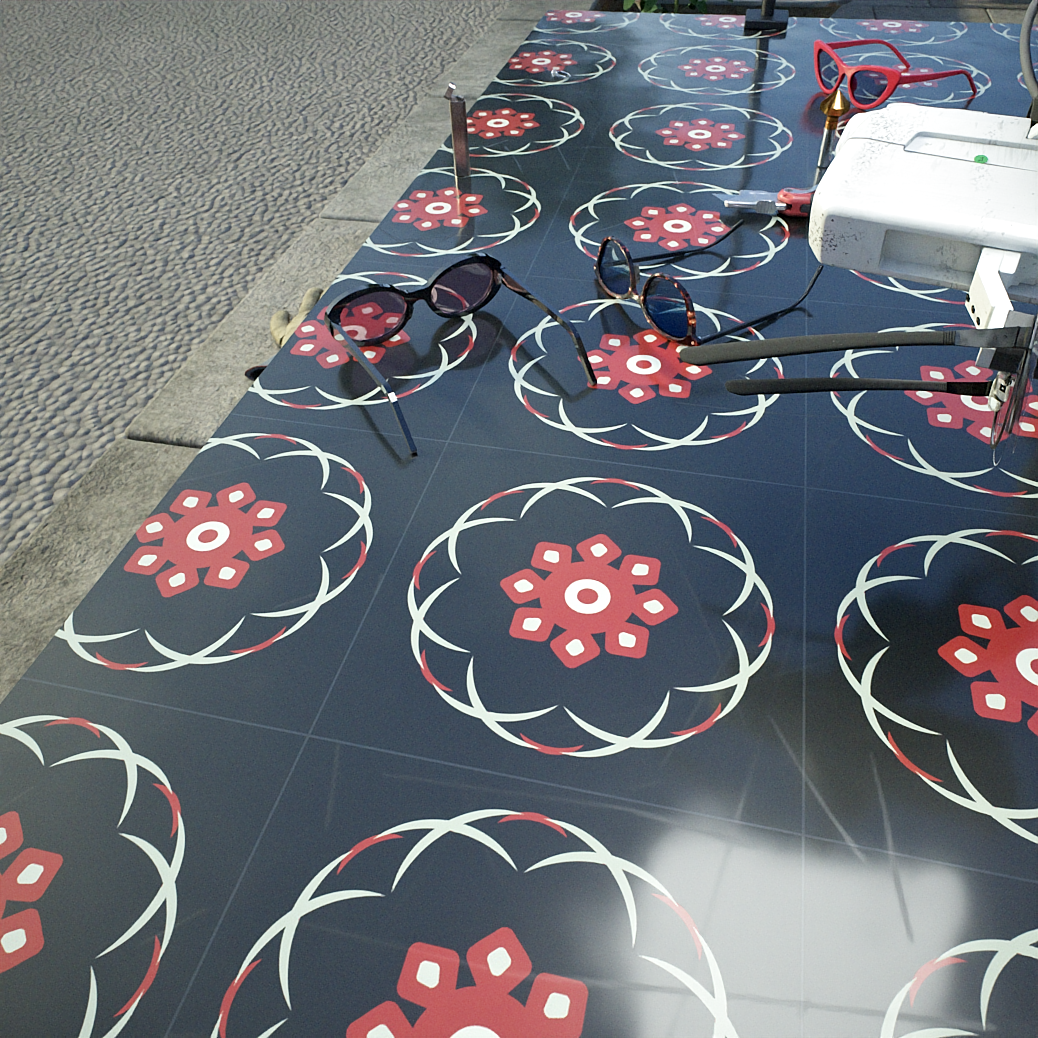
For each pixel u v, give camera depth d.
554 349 0.660
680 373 0.632
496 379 0.633
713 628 0.461
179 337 2.202
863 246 0.382
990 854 0.368
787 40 1.205
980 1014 0.324
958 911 0.352
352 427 0.597
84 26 4.380
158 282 2.415
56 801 0.399
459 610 0.475
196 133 3.243
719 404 0.603
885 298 0.699
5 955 0.350
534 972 0.340
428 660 0.451
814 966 0.338
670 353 0.651
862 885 0.360
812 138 0.946
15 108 3.509
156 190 2.873
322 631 0.467
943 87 1.050
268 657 0.456
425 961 0.344
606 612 0.471
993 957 0.339
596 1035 0.323
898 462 0.553
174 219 2.707
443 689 0.438
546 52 1.199
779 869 0.366
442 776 0.402
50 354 2.162
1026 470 0.544
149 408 1.123
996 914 0.350
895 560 0.492
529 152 0.942
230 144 3.152
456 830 0.383
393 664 0.450
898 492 0.533
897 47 1.168
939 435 0.571
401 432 0.591
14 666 0.826
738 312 0.690
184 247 2.566
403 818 0.388
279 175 2.933
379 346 0.670
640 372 0.634
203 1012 0.333
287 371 0.649
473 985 0.337
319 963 0.345
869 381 0.447
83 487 1.013
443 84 2.017
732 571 0.490
